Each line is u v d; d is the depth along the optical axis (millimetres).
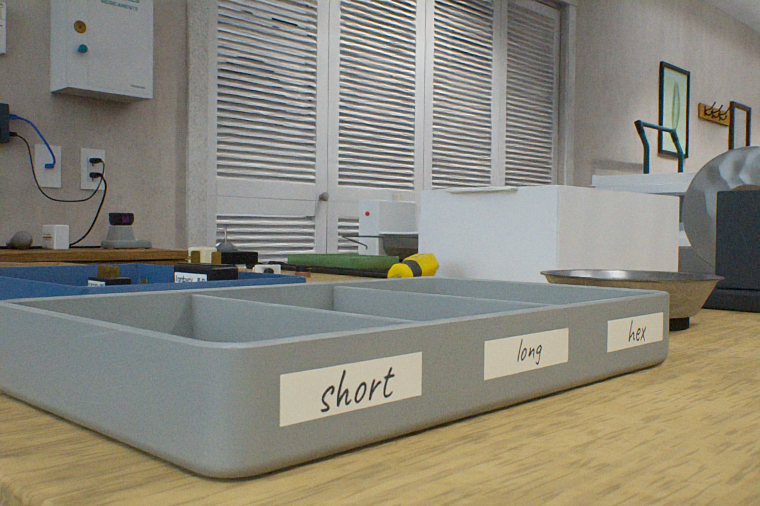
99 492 164
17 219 1992
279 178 2682
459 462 189
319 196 2792
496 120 3590
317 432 184
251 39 2573
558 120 3995
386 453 196
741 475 181
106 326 200
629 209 884
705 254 597
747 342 405
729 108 5454
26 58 1999
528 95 3788
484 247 837
